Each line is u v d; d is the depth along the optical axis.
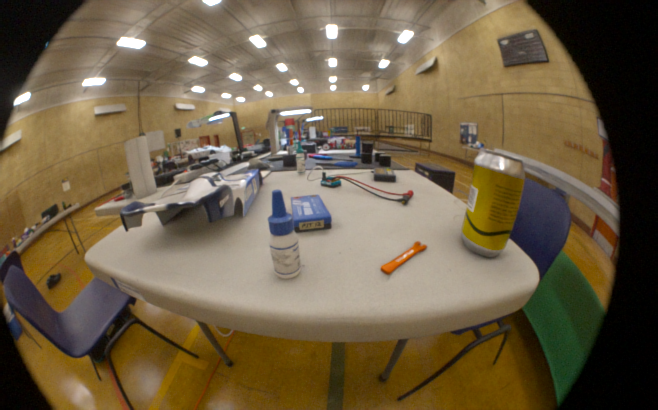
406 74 9.537
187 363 0.651
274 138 0.994
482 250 0.150
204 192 0.281
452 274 0.144
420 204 0.301
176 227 0.285
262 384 0.604
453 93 5.401
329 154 0.903
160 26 3.425
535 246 0.313
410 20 4.690
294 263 0.162
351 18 5.678
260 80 16.246
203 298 0.147
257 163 0.669
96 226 2.524
